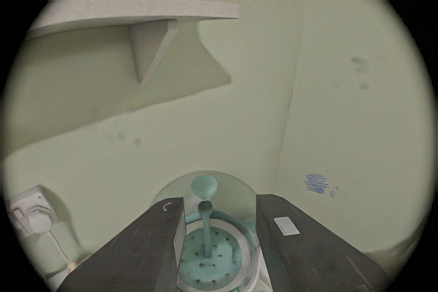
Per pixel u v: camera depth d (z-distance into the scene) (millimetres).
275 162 1196
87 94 360
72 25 205
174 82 491
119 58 377
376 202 868
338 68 794
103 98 385
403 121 680
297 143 1087
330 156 972
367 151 828
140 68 386
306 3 776
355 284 52
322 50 813
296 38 833
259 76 741
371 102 748
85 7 162
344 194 984
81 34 312
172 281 78
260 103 818
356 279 54
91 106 373
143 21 299
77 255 462
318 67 854
